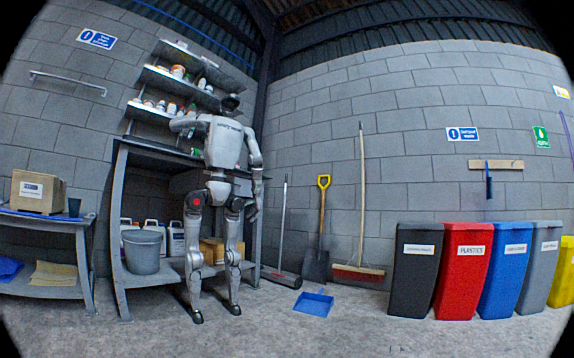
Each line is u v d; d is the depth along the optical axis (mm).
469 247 625
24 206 229
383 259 1278
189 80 1443
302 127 1882
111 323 469
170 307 816
